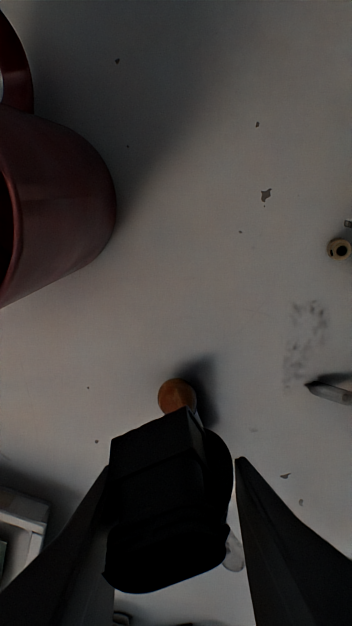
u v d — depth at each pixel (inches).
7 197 8.27
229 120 7.31
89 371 9.48
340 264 7.81
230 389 9.05
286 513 2.94
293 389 8.81
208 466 3.64
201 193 7.80
